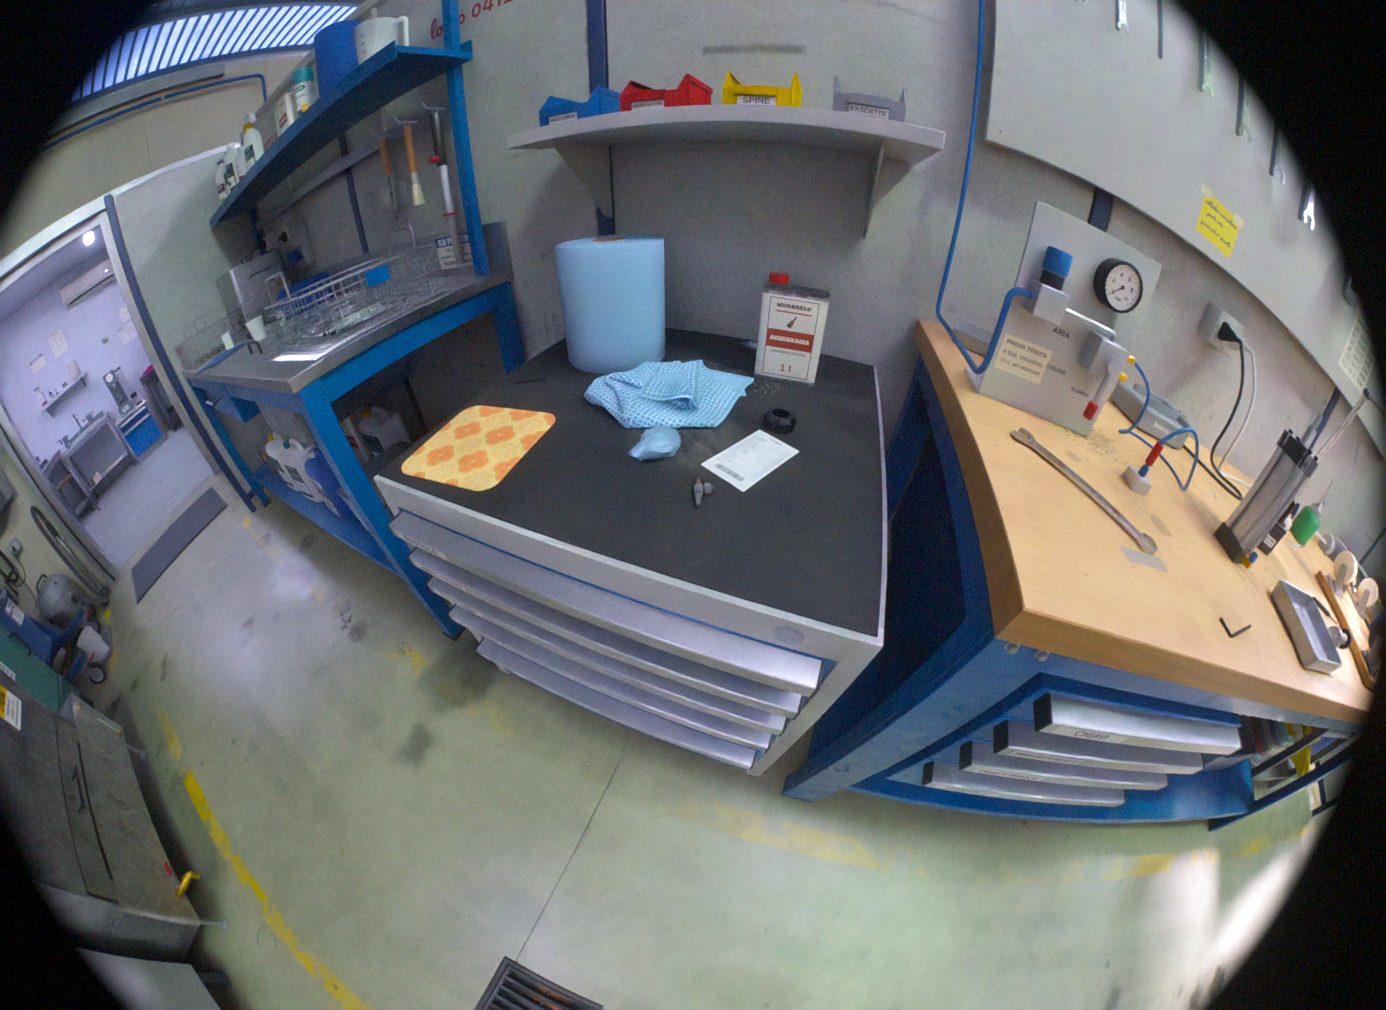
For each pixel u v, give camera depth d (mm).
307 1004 294
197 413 1161
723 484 503
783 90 372
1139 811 433
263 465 1587
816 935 581
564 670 648
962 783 420
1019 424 391
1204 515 269
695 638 420
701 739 698
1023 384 399
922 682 379
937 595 584
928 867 650
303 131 532
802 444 566
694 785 871
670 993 505
